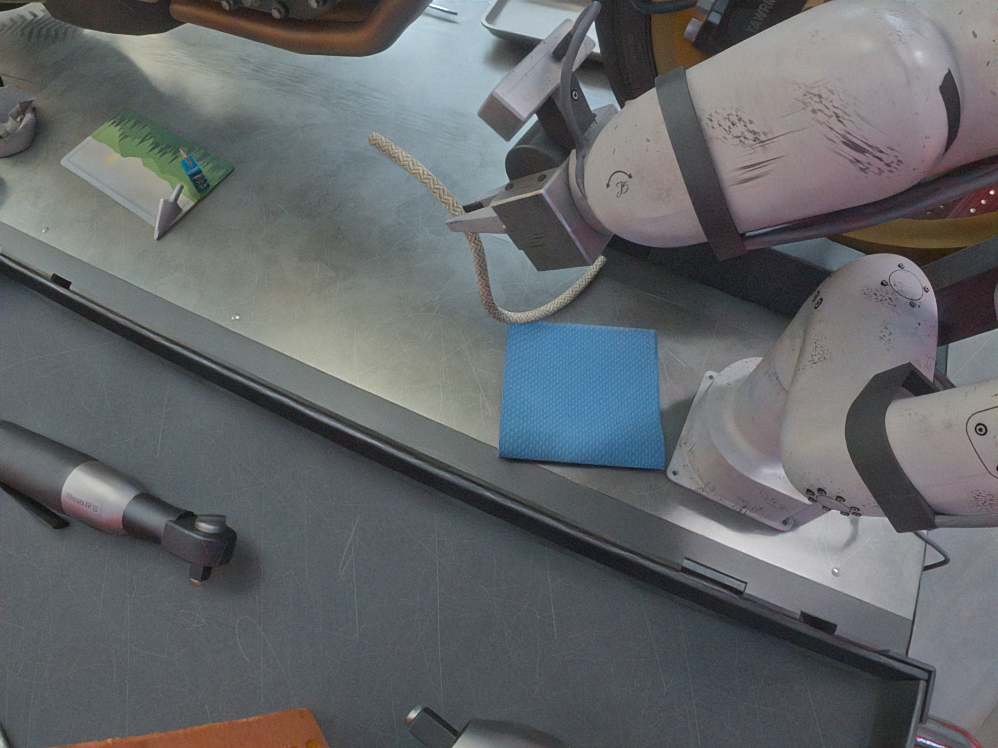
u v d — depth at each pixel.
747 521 0.548
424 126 0.782
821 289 0.371
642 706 0.320
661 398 0.605
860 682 0.323
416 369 0.617
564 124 0.348
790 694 0.321
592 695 0.322
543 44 0.336
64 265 0.679
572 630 0.339
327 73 0.836
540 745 0.268
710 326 0.645
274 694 0.319
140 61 0.862
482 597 0.347
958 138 0.208
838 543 0.537
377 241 0.692
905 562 0.528
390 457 0.353
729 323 0.646
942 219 0.500
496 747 0.262
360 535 0.362
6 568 0.344
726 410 0.514
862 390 0.290
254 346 0.629
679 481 0.559
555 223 0.367
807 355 0.340
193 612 0.338
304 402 0.602
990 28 0.180
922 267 0.554
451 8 0.914
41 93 0.835
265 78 0.833
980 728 1.091
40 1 0.652
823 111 0.198
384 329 0.638
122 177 0.740
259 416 0.397
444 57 0.852
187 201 0.719
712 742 0.310
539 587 0.350
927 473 0.243
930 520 0.252
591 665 0.330
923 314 0.321
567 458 0.562
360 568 0.353
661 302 0.658
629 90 0.554
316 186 0.732
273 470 0.380
